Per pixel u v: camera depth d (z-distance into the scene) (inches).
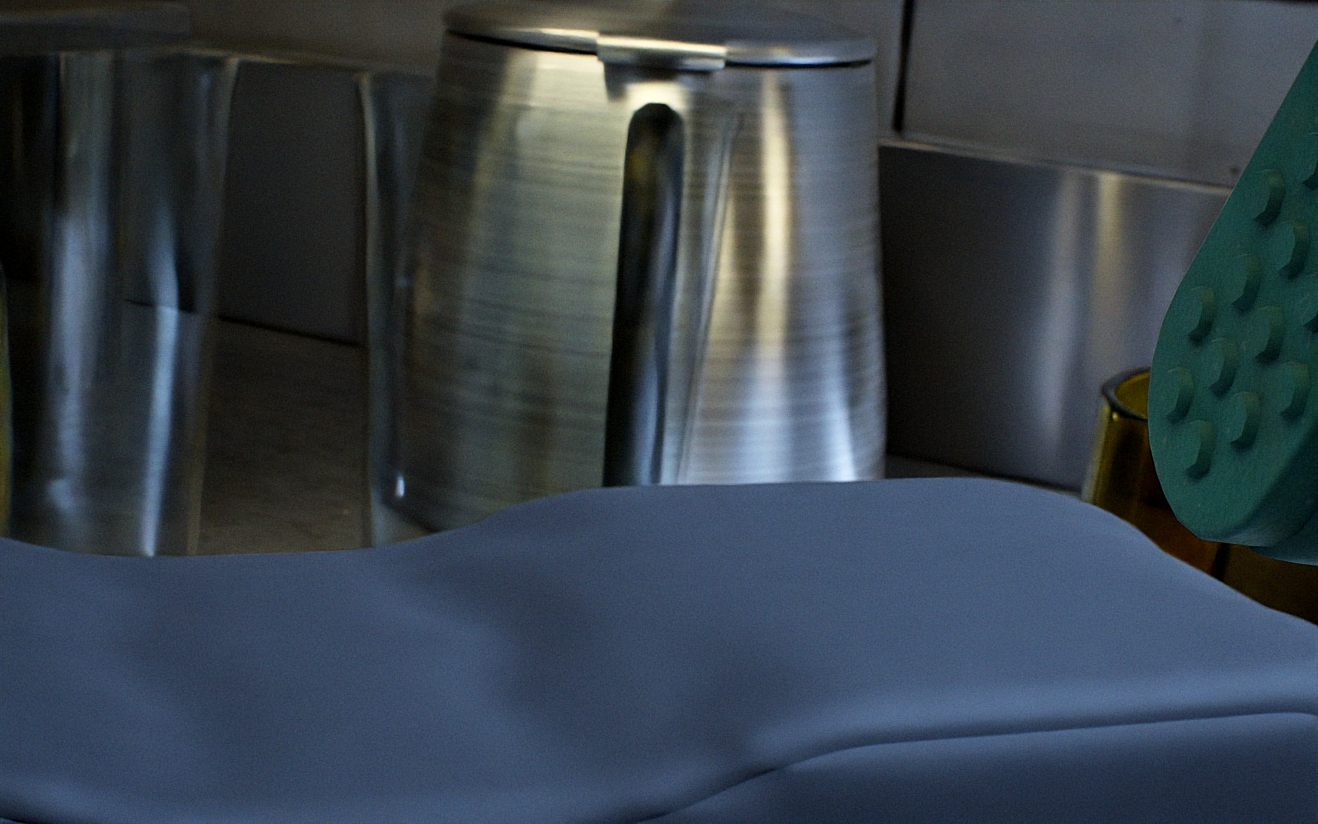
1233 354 4.93
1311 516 4.81
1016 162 25.37
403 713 10.11
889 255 26.27
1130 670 10.60
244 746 9.69
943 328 26.10
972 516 12.70
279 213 30.30
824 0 27.58
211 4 31.97
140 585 11.61
